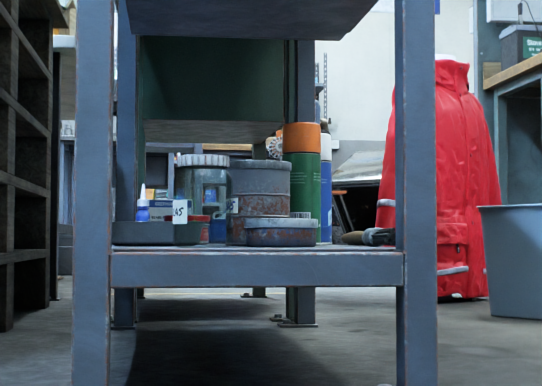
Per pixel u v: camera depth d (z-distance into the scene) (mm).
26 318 1946
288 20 1319
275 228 1106
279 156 5182
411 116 989
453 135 2443
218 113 2126
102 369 928
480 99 3625
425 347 976
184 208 1066
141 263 940
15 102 1737
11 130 1695
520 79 3313
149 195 8080
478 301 2494
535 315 1934
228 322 1863
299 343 1495
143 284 939
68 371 1178
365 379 1116
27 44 1881
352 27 1422
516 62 3354
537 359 1301
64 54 2572
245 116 2134
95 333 930
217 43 2135
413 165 986
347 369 1201
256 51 2147
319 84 8272
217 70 2132
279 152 5183
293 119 1918
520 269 1958
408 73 992
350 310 2177
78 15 946
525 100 3651
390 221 2326
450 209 2427
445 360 1289
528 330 1710
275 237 1105
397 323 1005
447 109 2451
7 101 1649
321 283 965
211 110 2124
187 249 989
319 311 2146
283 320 1776
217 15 1290
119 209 1729
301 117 1788
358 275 971
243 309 2201
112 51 957
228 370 1190
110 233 950
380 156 6395
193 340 1536
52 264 2503
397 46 1016
